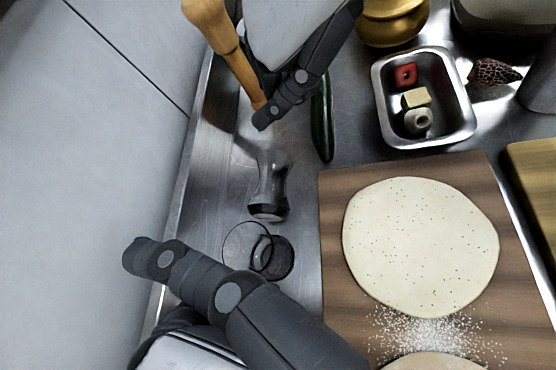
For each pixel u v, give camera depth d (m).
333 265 0.297
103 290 0.239
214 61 0.437
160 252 0.137
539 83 0.281
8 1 0.197
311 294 0.311
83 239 0.228
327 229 0.318
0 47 0.189
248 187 0.412
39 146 0.205
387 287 0.262
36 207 0.198
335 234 0.312
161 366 0.085
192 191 0.337
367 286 0.269
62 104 0.225
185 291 0.119
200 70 0.444
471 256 0.249
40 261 0.196
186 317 0.117
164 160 0.335
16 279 0.182
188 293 0.118
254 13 0.216
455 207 0.272
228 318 0.100
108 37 0.278
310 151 0.400
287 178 0.393
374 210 0.300
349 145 0.380
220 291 0.109
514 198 0.280
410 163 0.317
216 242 0.376
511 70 0.317
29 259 0.190
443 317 0.243
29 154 0.198
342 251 0.301
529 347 0.215
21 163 0.193
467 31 0.376
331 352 0.082
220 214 0.395
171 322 0.112
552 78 0.266
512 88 0.332
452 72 0.327
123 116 0.283
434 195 0.284
